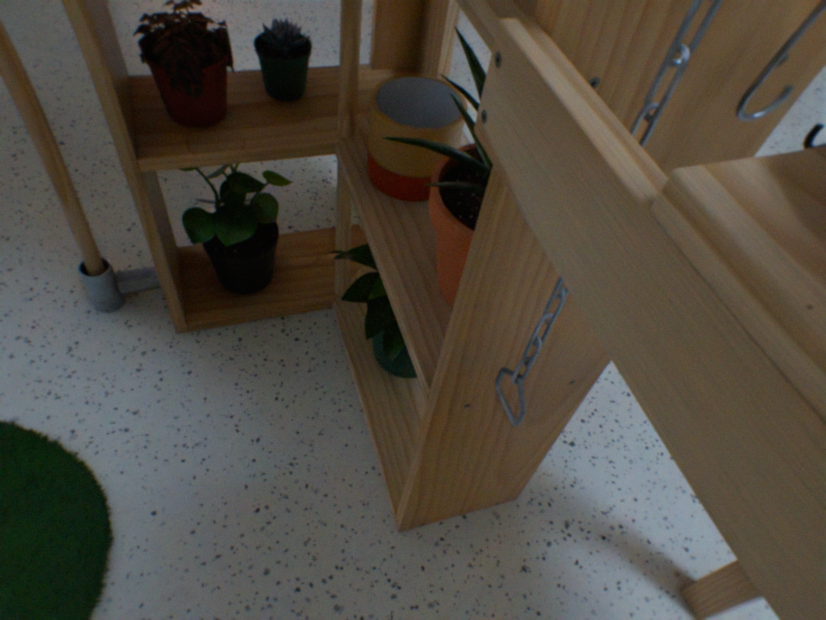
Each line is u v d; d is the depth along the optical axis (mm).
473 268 426
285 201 1251
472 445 676
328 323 1066
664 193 207
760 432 186
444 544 848
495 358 530
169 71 713
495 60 305
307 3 1780
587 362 593
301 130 819
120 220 1167
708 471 210
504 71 299
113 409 923
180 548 810
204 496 855
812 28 341
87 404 924
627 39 306
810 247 183
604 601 826
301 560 815
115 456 878
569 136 255
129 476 862
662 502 924
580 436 979
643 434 994
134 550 803
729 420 197
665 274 213
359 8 692
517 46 283
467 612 798
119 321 1023
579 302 268
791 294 170
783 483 183
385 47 910
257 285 1051
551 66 273
